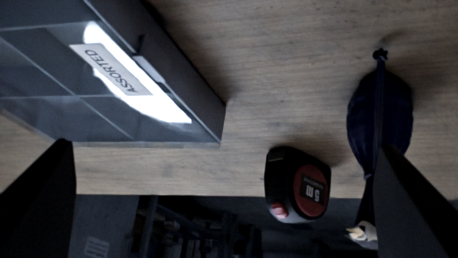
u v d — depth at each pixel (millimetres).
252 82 433
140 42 344
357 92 399
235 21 356
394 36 347
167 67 364
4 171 812
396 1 314
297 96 445
